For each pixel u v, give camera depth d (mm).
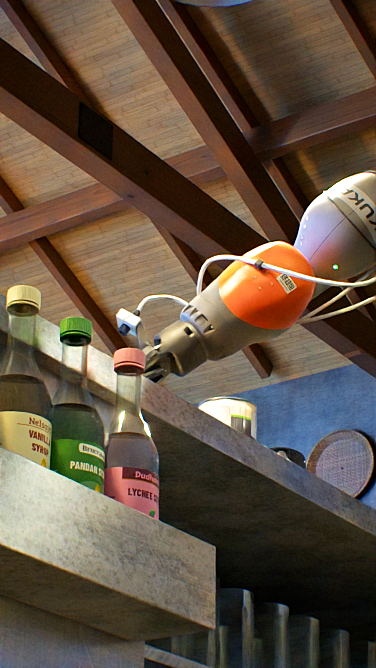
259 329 2305
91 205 6545
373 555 2200
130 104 6374
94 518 1445
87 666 1551
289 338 7050
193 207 5597
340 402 7012
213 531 2105
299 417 7111
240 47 6047
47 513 1387
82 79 6347
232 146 5986
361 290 6706
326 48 5950
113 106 6403
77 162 5179
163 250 6879
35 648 1490
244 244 5854
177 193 5525
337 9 5722
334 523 2070
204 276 6851
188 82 5814
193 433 1788
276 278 2293
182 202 5540
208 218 5670
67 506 1415
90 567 1421
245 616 2508
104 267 7039
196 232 5609
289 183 6366
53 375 1622
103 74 6303
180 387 7450
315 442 7009
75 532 1415
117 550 1463
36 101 4917
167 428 1766
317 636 2456
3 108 4885
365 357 6578
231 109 6161
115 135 5268
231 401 1947
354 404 6964
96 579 1425
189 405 1795
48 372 1616
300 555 2202
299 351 7089
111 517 1468
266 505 2005
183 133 6408
